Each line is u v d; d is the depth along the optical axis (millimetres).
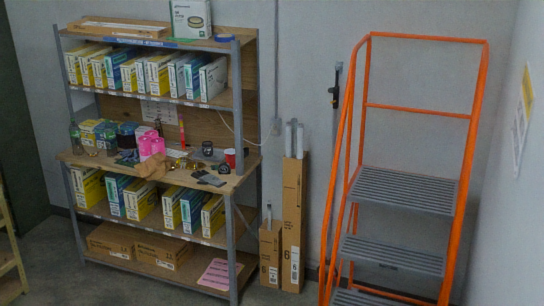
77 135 3188
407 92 2686
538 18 1540
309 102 2932
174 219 3164
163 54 3004
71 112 3285
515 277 1176
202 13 2751
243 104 2836
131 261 3516
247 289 3402
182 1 2750
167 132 3424
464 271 2987
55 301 3329
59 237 3972
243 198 3410
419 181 2674
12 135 3757
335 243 2559
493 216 1903
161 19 3090
